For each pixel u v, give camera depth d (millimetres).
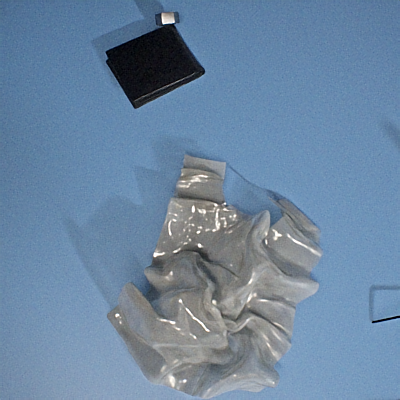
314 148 634
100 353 545
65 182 618
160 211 604
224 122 647
